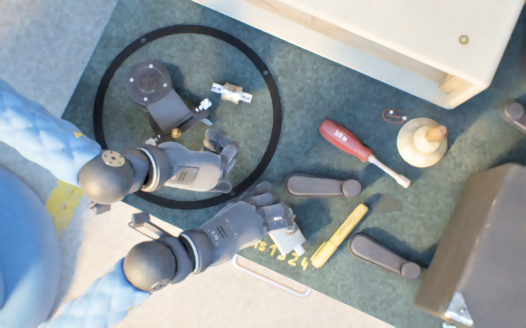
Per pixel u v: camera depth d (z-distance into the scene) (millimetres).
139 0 1598
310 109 1591
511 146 1595
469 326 1305
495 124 1597
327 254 1554
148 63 1495
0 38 2493
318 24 1585
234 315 2450
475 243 1320
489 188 1381
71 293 2444
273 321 2452
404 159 1588
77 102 1581
